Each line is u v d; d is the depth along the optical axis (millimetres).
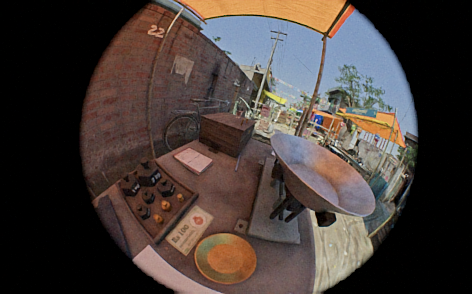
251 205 284
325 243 525
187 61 1031
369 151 2748
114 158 393
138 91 567
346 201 89
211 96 2077
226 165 444
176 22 402
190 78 1283
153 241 61
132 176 145
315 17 282
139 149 798
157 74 712
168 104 1108
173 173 289
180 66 974
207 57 1348
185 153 396
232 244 148
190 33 721
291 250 141
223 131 490
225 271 74
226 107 3032
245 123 602
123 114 464
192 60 1105
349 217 835
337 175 160
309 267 71
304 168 202
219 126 488
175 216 151
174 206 182
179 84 1137
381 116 960
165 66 754
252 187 364
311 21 364
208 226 179
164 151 1293
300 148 226
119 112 402
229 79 2460
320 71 615
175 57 806
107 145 288
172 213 161
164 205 151
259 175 445
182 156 371
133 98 536
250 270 82
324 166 195
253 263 101
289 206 171
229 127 471
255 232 170
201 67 1370
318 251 444
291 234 168
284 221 209
